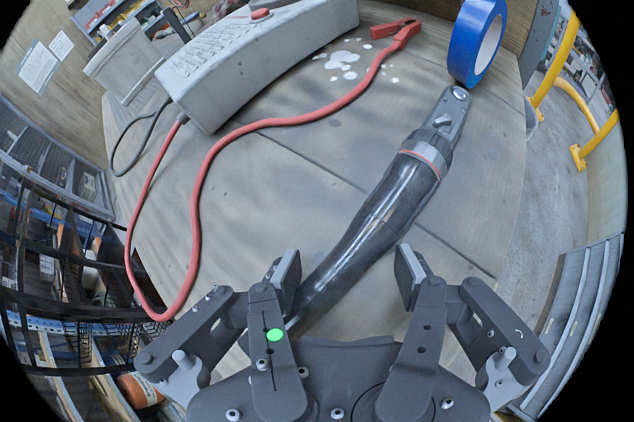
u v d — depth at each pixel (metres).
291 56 0.204
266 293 0.081
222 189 0.185
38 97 0.622
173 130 0.197
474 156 0.133
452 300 0.060
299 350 0.051
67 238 0.491
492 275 0.097
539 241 0.534
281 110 0.203
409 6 0.249
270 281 0.092
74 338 0.552
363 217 0.110
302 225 0.153
